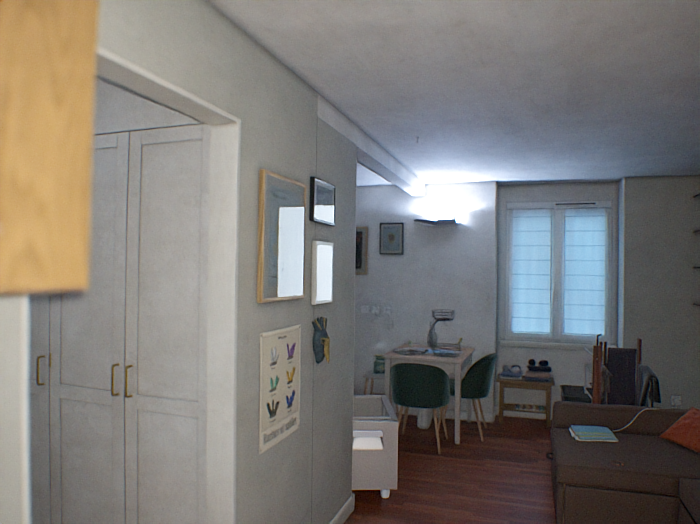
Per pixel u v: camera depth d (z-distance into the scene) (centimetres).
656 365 473.6
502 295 548.6
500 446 448.7
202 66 171.7
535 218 534.3
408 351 492.1
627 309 482.6
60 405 230.7
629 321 481.8
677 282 469.1
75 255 82.6
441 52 214.6
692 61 213.7
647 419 346.0
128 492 217.1
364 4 175.7
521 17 182.1
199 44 169.8
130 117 219.5
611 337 513.7
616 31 189.8
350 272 319.8
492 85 252.1
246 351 201.7
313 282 262.0
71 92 81.1
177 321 210.6
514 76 239.4
